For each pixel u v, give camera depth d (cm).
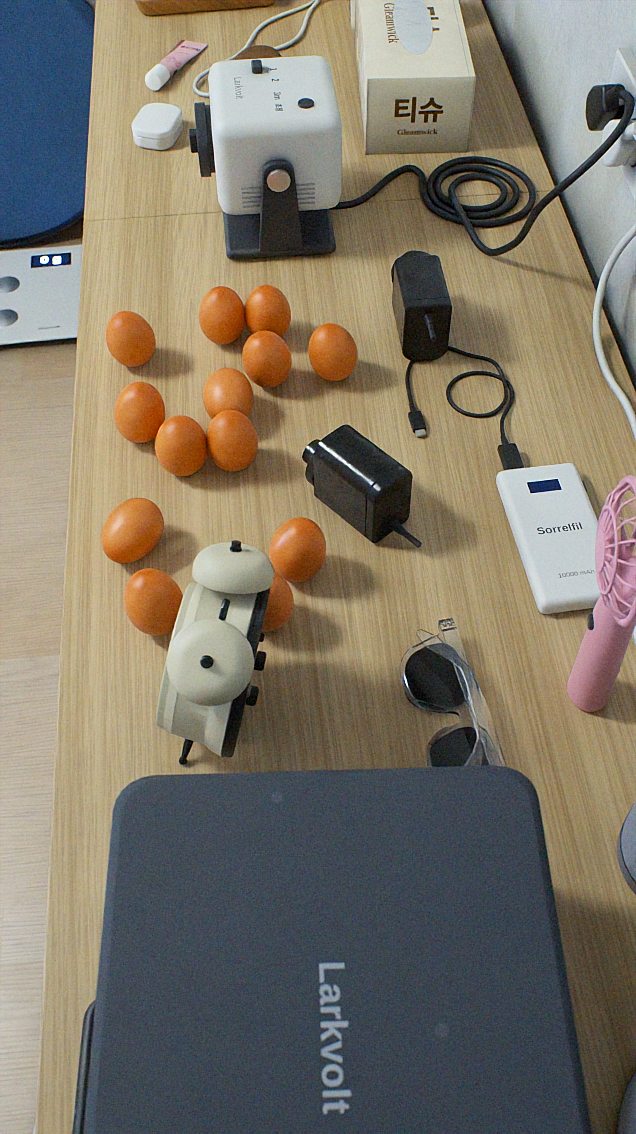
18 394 198.6
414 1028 51.5
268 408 96.7
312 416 96.1
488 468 92.2
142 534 83.8
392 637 81.9
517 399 97.2
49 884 70.6
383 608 83.5
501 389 98.0
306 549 81.1
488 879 55.9
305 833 57.5
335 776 59.5
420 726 77.3
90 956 67.7
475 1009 52.0
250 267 108.8
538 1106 49.5
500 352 100.9
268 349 93.8
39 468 187.5
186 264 109.1
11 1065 129.5
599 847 71.8
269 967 53.3
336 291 106.4
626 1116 60.3
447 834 57.4
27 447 190.5
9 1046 130.8
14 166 212.9
